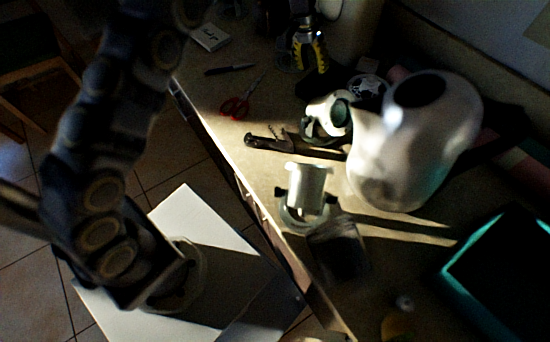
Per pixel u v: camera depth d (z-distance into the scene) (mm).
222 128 641
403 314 439
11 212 332
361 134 430
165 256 445
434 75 352
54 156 285
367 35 675
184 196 703
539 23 486
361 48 690
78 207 276
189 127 1815
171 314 571
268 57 756
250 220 1482
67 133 267
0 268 1415
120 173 300
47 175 284
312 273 476
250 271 606
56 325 1274
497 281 453
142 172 1661
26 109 1963
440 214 517
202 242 643
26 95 2033
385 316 439
